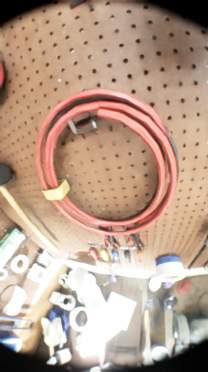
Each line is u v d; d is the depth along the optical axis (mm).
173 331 282
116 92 102
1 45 100
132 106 111
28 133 207
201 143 147
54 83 143
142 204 249
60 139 202
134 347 301
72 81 139
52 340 321
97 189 253
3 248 402
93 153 205
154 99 133
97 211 296
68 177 252
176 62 94
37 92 155
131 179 219
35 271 557
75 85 142
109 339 369
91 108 111
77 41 100
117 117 107
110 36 91
